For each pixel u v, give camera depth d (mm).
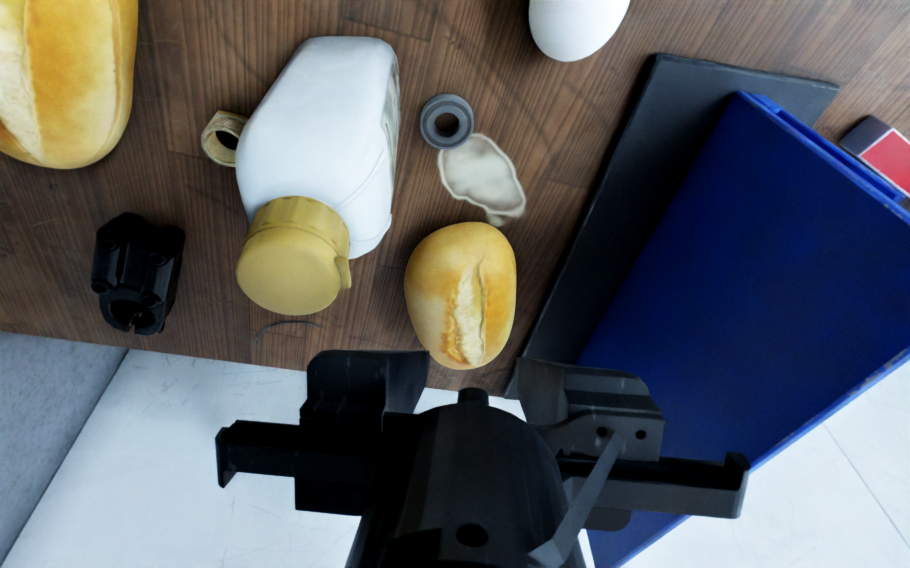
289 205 137
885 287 166
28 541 485
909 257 159
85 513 515
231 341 400
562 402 158
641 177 287
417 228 321
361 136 154
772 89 251
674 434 272
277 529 554
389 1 225
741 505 141
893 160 270
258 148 148
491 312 303
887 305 165
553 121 269
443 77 251
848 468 874
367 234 164
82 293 356
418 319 312
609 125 272
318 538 558
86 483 537
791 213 208
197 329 388
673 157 278
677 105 256
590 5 190
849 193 182
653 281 309
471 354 325
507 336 338
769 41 241
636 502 142
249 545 534
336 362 162
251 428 161
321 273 131
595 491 111
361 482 149
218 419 631
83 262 335
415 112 264
